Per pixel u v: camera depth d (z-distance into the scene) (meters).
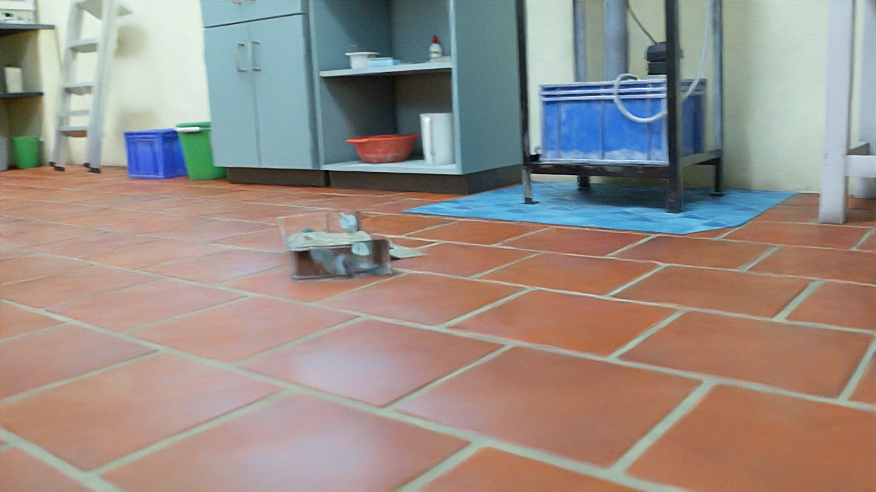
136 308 1.306
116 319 1.244
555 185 2.664
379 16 3.038
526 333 1.079
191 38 3.917
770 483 0.645
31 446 0.785
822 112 2.205
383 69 2.630
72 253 1.835
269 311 1.251
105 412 0.862
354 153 2.994
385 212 2.246
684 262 1.456
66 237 2.071
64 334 1.172
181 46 3.980
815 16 2.170
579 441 0.743
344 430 0.792
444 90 2.996
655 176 2.009
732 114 2.363
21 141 4.690
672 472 0.674
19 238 2.092
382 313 1.212
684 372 0.910
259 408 0.858
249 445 0.766
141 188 3.227
